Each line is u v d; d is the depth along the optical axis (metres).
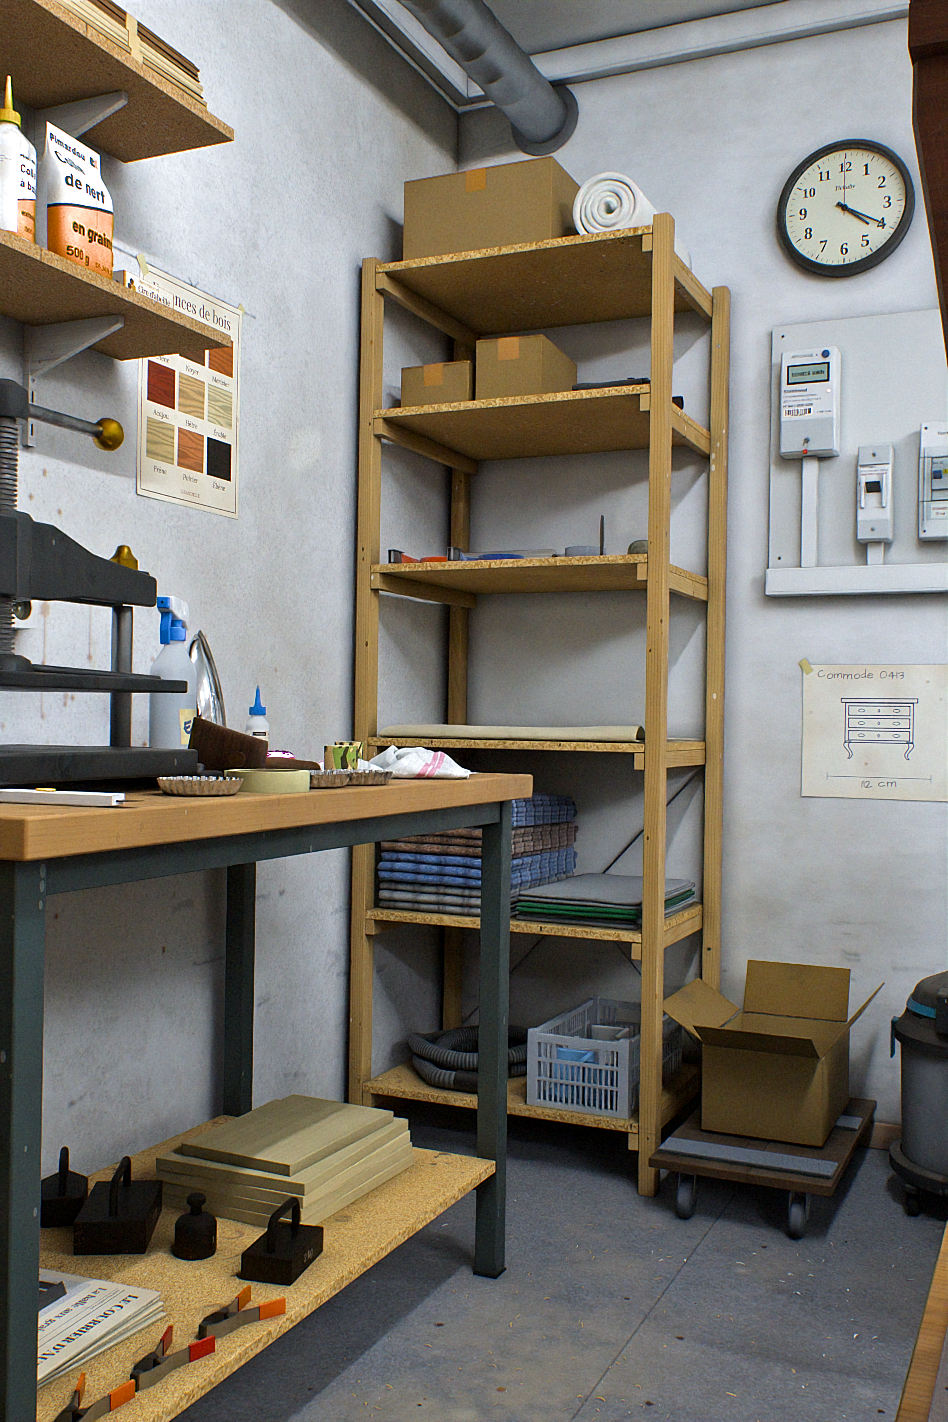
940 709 2.873
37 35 1.774
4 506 1.522
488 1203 2.213
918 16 0.701
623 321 3.188
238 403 2.508
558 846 3.055
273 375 2.617
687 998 2.820
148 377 2.264
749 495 3.055
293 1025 2.716
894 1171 2.572
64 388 2.078
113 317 1.928
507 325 3.245
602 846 3.197
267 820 1.509
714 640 3.035
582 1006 3.009
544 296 3.019
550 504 3.263
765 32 3.007
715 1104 2.629
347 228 2.874
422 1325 2.033
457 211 2.857
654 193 3.159
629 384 2.722
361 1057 2.873
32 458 2.016
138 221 2.236
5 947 1.196
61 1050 2.091
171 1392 1.434
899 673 2.909
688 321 3.120
